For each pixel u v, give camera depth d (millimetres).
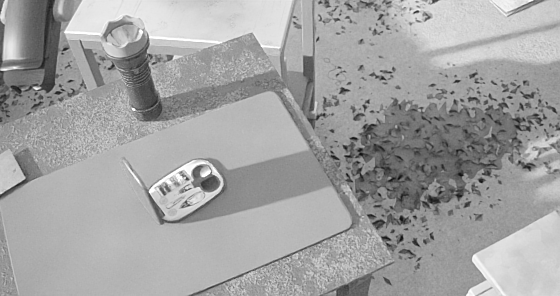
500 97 1690
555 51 1796
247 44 857
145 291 636
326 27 1883
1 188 716
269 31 941
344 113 1676
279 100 788
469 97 1693
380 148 1591
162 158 740
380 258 653
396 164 1564
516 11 1902
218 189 707
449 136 1600
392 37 1847
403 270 1391
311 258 657
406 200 1502
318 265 652
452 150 1562
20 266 656
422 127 1628
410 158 1572
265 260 654
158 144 753
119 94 811
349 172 1560
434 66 1770
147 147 751
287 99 793
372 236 670
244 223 683
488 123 1632
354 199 699
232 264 653
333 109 1686
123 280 644
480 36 1841
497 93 1700
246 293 635
